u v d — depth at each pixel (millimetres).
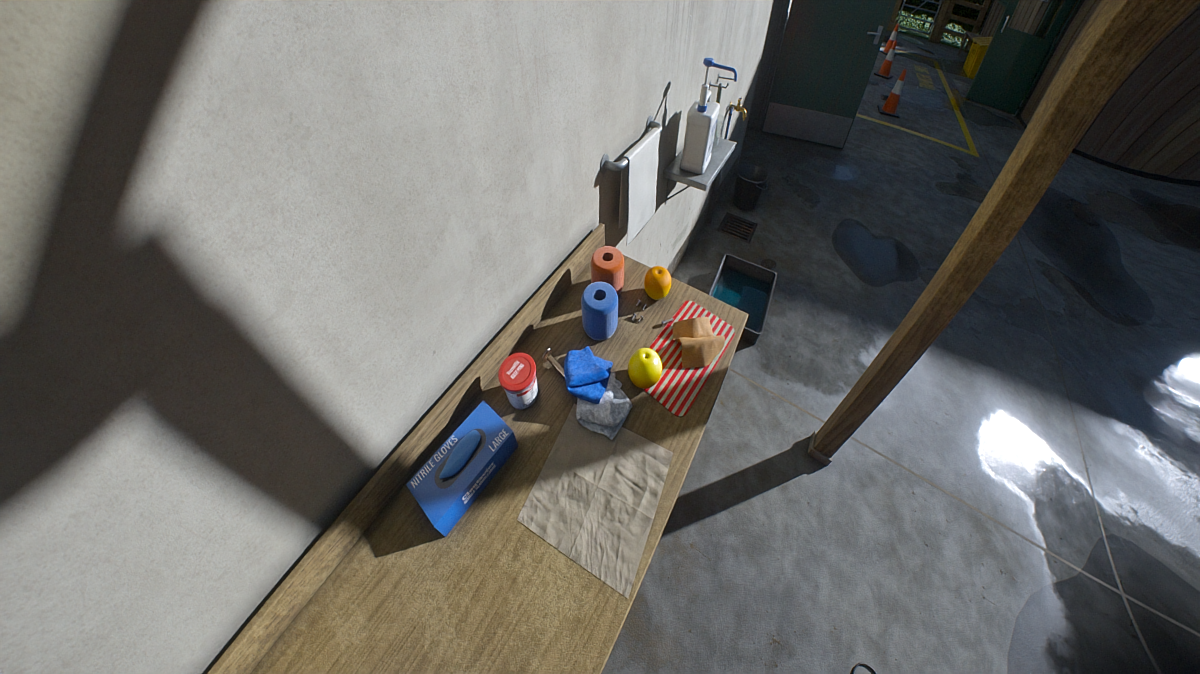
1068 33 3531
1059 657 1014
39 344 257
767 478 1616
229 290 416
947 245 2604
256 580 562
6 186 219
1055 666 1001
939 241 2638
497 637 607
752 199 2880
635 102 1199
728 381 1955
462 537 714
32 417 263
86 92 243
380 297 624
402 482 778
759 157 3576
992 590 1211
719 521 1518
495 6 617
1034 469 1479
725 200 3087
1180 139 3112
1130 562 1151
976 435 1635
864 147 3700
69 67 229
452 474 724
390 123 534
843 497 1531
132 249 312
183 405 400
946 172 3356
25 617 290
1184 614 1040
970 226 865
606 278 1052
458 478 725
